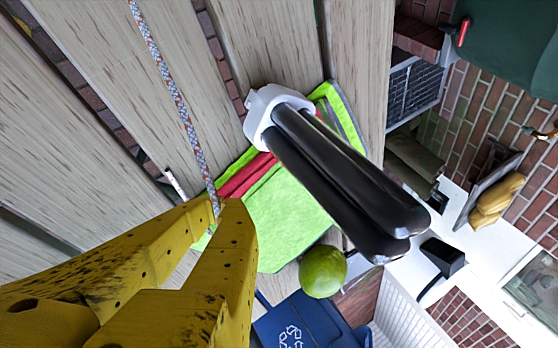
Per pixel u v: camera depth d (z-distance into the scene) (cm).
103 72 14.0
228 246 8.7
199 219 11.2
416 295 157.8
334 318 175.4
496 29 75.6
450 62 99.7
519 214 149.0
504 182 130.8
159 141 17.7
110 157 16.6
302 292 184.2
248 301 8.1
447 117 157.2
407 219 11.0
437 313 279.5
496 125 135.9
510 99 124.8
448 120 157.6
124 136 87.4
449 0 98.1
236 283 7.4
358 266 248.0
